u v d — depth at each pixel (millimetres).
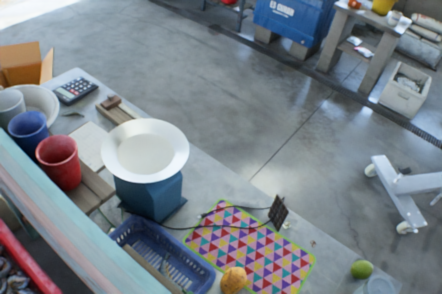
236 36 3613
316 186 2255
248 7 3777
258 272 927
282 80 3105
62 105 1313
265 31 3489
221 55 3281
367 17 2699
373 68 2949
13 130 686
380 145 2641
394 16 2596
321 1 2866
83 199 683
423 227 2108
